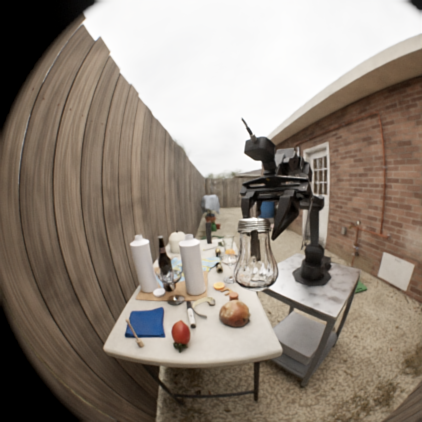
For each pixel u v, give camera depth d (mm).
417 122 972
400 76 846
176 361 291
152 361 273
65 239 269
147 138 944
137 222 860
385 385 410
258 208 353
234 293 566
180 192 2261
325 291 670
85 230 384
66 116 194
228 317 445
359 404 364
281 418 416
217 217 6723
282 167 330
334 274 813
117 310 495
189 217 3086
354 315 1230
